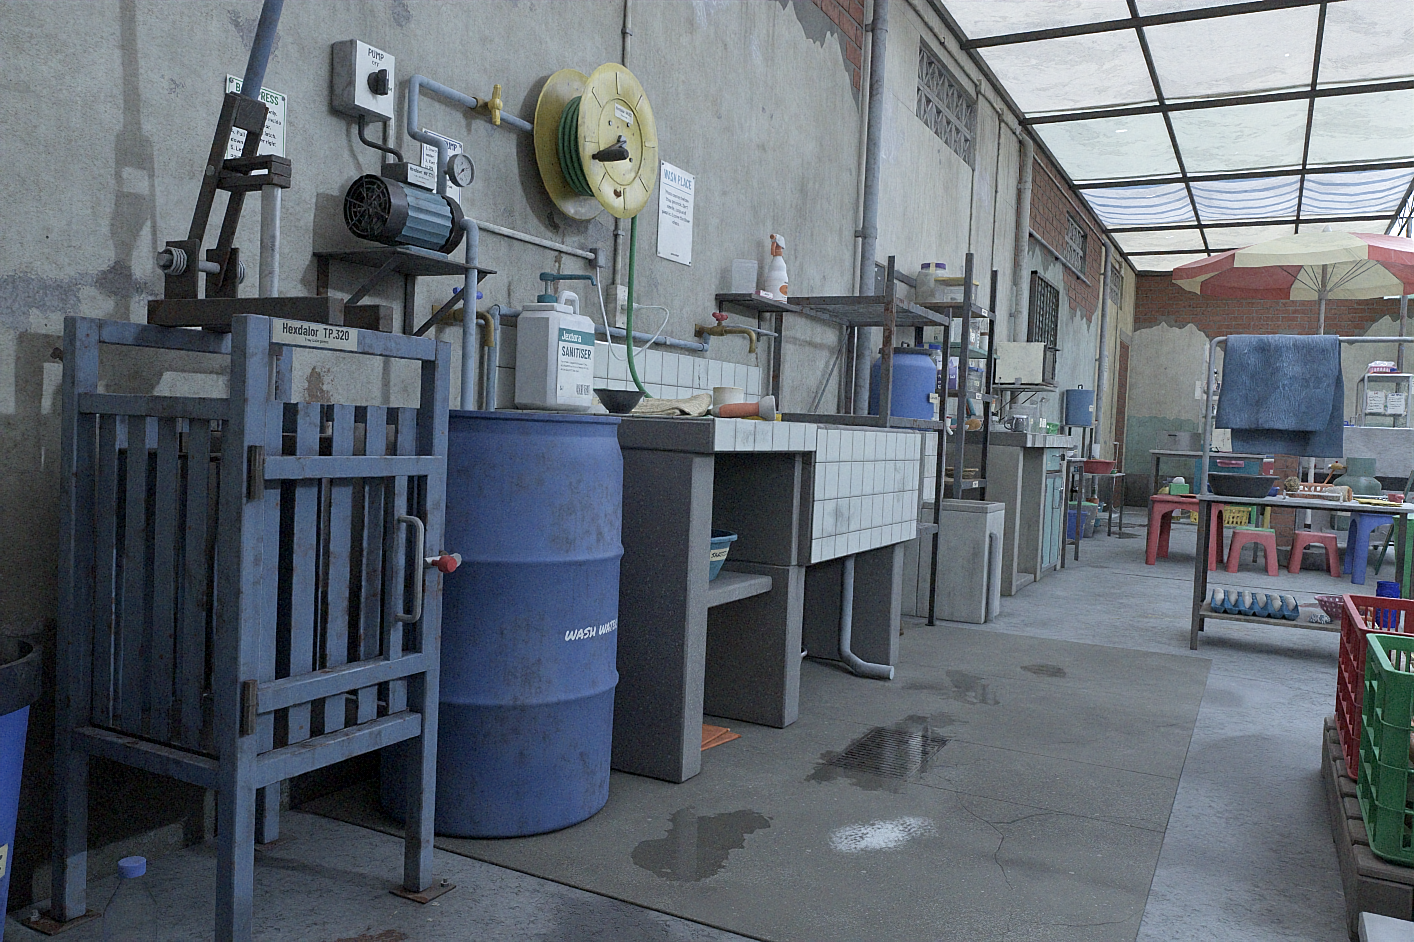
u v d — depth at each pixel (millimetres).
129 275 1748
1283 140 7674
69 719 1591
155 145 1775
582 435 2037
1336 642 4506
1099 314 11233
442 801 1985
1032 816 2242
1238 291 8220
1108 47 6051
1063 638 4318
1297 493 4066
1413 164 8070
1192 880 1960
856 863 1956
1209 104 6836
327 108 2087
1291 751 2834
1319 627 4021
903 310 4109
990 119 6691
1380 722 1844
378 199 2056
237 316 1409
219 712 1480
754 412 2510
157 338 1683
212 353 1799
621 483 2165
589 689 2065
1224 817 2303
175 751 1512
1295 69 6285
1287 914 1834
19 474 1612
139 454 1552
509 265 2607
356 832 2009
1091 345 10870
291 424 1871
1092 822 2222
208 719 1655
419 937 1618
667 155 3239
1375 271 7753
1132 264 13222
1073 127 7544
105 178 1703
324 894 1747
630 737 2396
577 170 2640
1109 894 1871
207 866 1833
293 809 2110
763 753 2595
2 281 1575
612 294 2979
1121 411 13305
